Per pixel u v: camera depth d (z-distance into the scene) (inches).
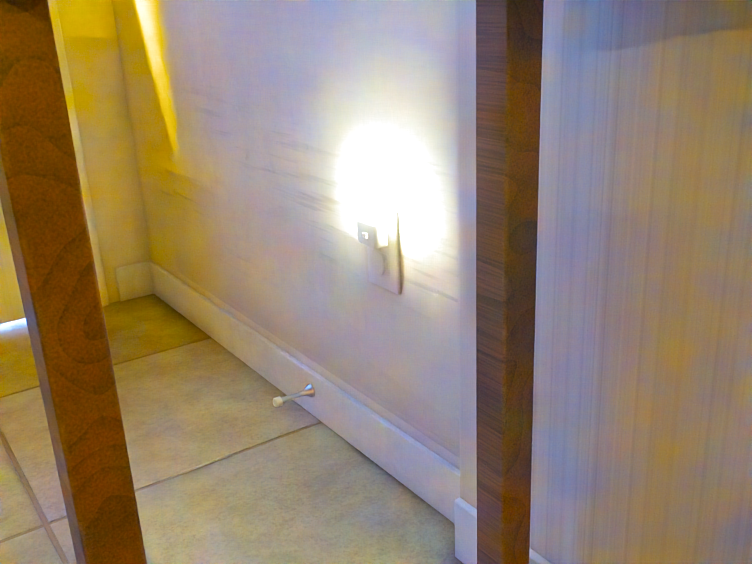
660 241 25.84
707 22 22.80
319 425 52.54
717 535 26.72
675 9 23.53
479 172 27.50
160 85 63.87
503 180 26.61
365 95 40.50
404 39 36.85
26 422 54.72
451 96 35.06
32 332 19.90
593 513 31.44
